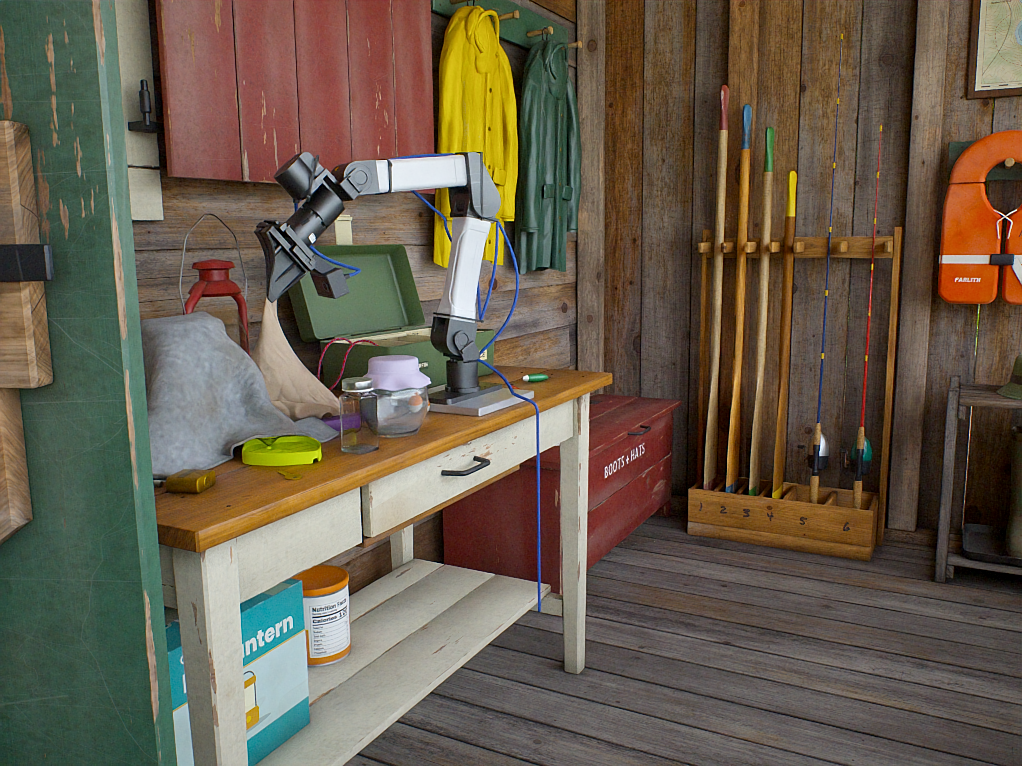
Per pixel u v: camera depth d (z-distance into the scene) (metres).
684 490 3.398
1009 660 2.147
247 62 1.676
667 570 2.763
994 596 2.527
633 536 3.080
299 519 1.190
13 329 0.521
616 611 2.465
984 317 2.818
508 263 2.920
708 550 2.933
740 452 3.200
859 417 3.048
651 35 3.195
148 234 1.641
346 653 1.784
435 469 1.466
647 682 2.074
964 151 2.625
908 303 2.857
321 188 1.477
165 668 0.588
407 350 1.776
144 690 0.576
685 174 3.212
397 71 2.089
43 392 0.549
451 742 1.831
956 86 2.758
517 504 2.446
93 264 0.531
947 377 2.896
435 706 1.974
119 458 0.551
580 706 1.967
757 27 2.992
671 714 1.928
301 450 1.286
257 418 1.329
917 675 2.082
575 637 2.093
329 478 1.165
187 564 1.034
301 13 1.794
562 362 3.352
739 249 2.994
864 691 2.012
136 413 0.551
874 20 2.840
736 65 3.003
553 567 2.421
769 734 1.845
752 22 2.957
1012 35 2.654
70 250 0.532
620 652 2.221
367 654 1.794
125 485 0.553
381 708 1.586
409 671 1.722
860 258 2.970
